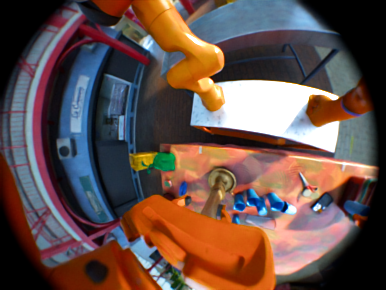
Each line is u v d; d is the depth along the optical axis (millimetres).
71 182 1145
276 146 669
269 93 244
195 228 62
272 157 258
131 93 3055
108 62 1443
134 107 3436
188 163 589
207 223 67
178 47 109
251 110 337
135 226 61
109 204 2413
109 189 2679
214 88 295
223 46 290
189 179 601
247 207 339
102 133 3770
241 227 50
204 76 199
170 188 778
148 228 58
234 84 359
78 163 1482
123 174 3413
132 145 3737
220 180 403
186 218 79
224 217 78
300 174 152
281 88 187
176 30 66
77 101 1083
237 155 376
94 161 2017
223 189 320
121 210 3076
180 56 588
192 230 60
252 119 344
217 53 114
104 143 2458
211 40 336
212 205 215
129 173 3726
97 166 2166
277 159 241
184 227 64
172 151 683
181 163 633
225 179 405
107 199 2384
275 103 238
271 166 263
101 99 3124
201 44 102
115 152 3009
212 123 504
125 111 3209
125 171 3516
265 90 254
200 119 555
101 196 2135
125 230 53
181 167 639
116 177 3062
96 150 2205
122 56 1790
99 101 3049
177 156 652
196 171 553
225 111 437
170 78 223
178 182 686
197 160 538
